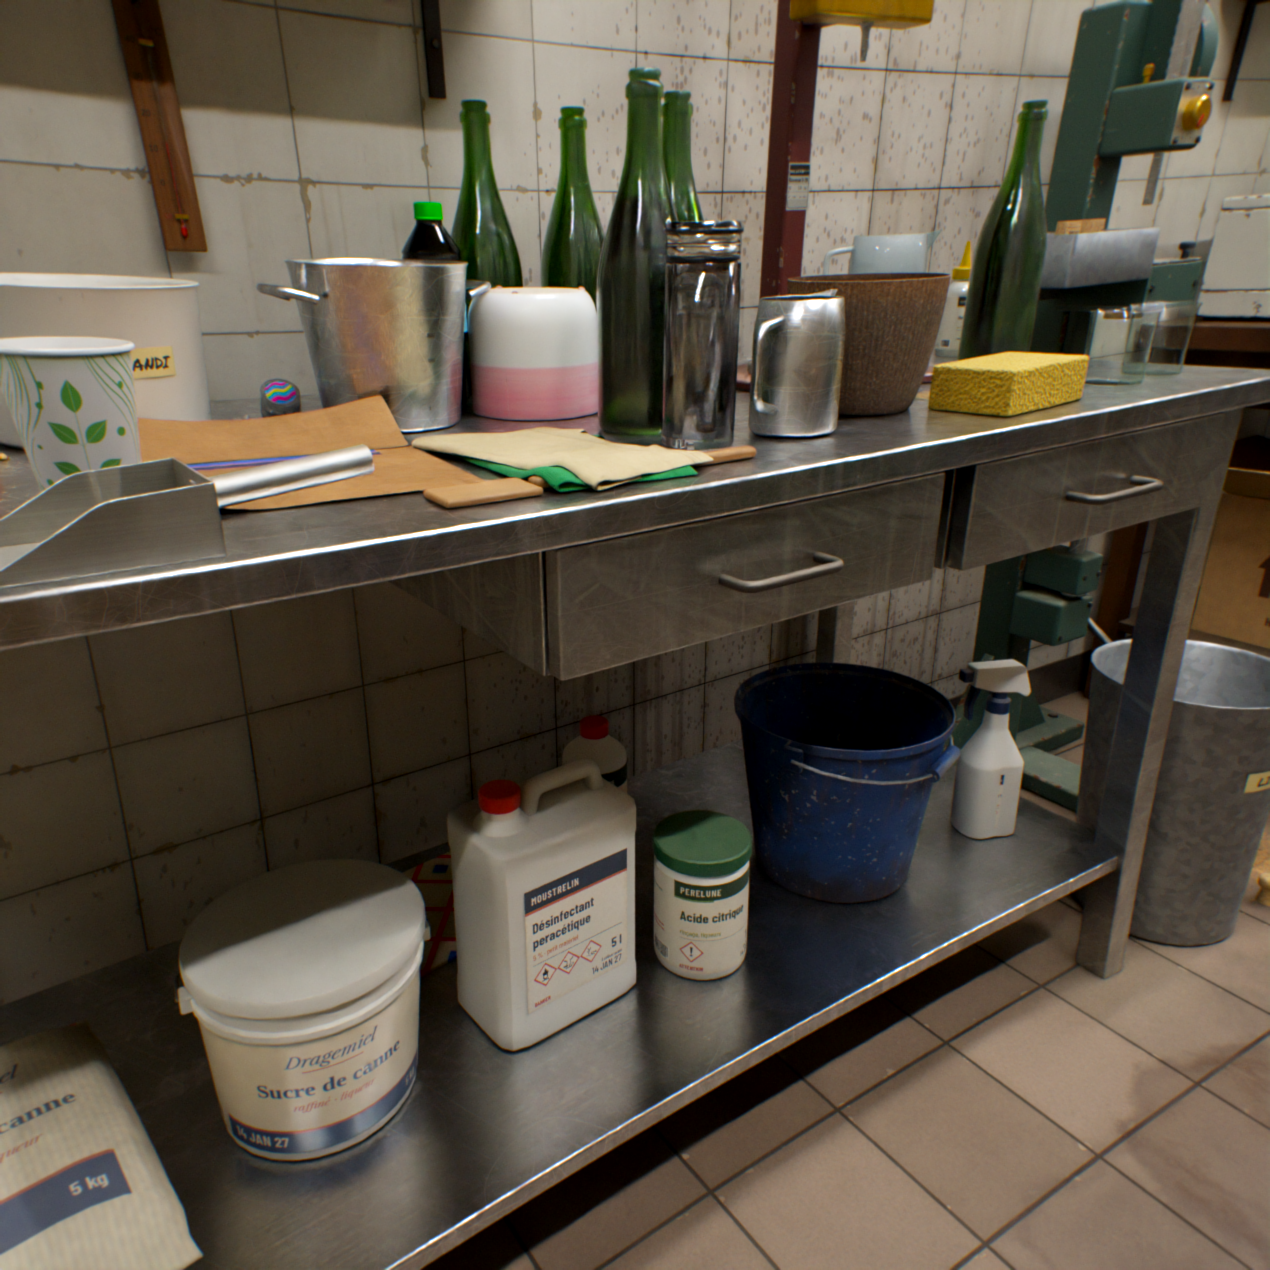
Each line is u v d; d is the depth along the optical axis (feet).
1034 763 6.911
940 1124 4.370
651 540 2.702
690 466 2.803
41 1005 4.111
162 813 4.371
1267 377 4.107
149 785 4.305
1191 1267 3.873
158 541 2.025
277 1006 3.115
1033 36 5.865
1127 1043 4.816
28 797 4.069
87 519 1.948
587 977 3.896
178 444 2.955
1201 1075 4.666
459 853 3.707
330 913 3.496
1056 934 5.497
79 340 2.353
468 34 4.155
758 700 4.919
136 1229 2.984
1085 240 5.136
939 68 5.559
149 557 2.024
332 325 3.222
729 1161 4.187
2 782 4.004
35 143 3.508
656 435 3.343
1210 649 5.584
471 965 3.854
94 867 4.288
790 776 4.372
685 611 2.846
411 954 3.365
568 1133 3.472
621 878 3.856
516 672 5.168
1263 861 6.145
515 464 2.783
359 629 4.611
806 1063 4.649
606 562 2.639
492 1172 3.345
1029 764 6.898
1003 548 3.592
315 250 4.051
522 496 2.551
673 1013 3.967
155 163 3.632
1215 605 7.522
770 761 4.422
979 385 3.541
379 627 4.663
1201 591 7.572
